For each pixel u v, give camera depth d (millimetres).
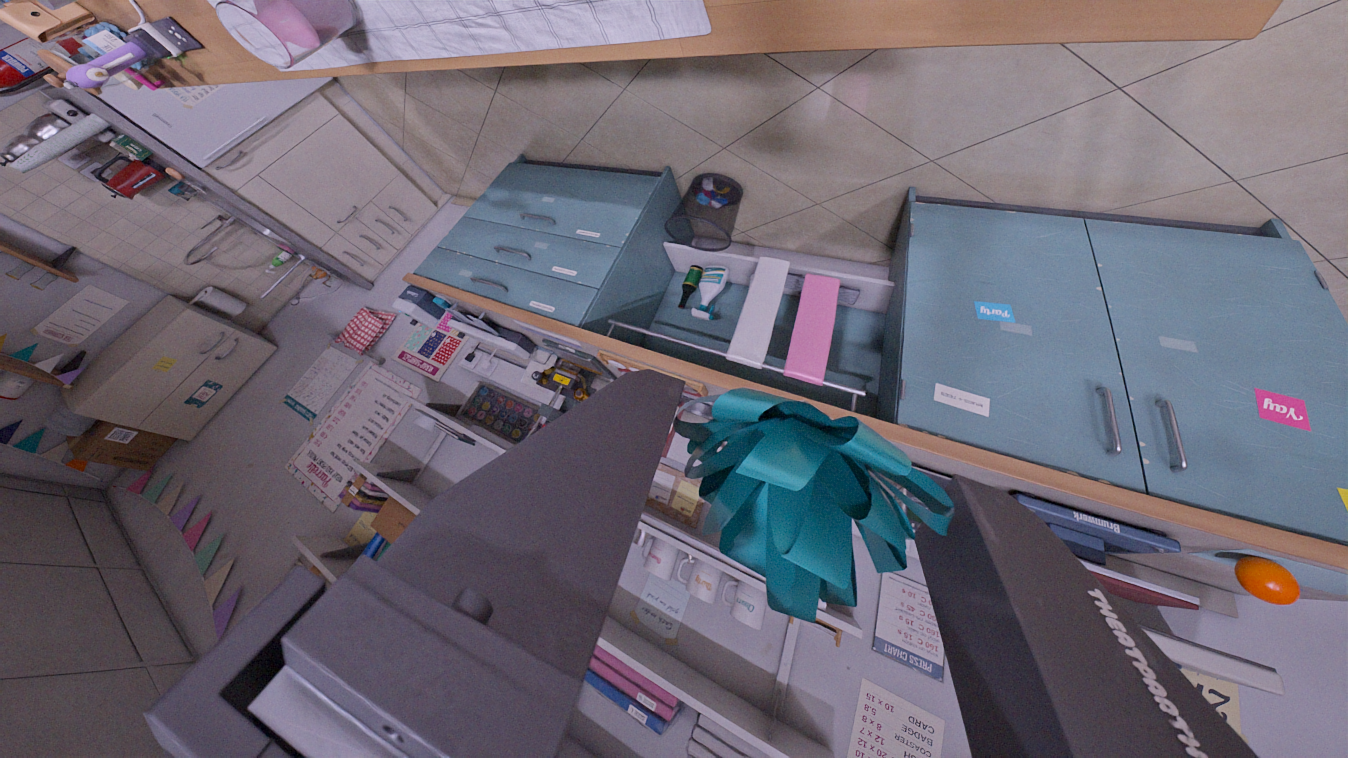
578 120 1875
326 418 2076
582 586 64
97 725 1029
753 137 1551
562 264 1612
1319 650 811
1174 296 964
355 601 53
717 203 1678
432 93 2167
